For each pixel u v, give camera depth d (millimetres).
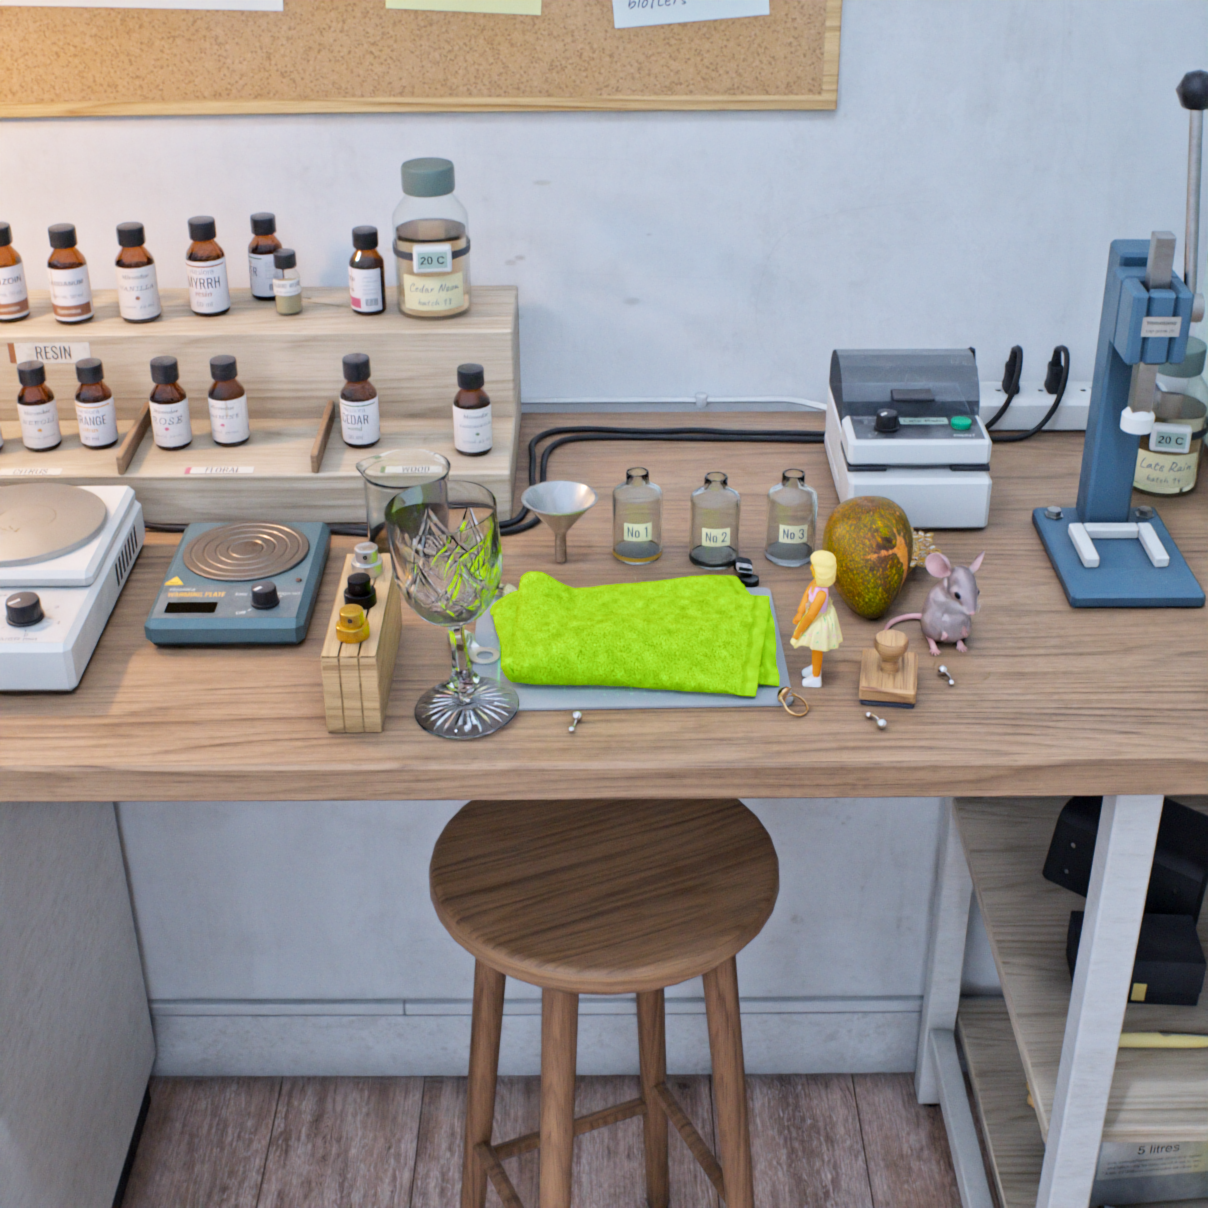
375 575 1396
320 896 2151
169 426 1621
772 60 1665
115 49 1656
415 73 1669
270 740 1320
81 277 1657
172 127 1704
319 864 2128
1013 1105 2022
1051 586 1514
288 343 1662
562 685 1378
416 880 2140
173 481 1597
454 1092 2249
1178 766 1295
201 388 1683
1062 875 1850
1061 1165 1531
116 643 1440
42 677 1360
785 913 2166
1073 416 1775
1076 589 1480
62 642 1352
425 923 2171
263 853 2120
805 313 1798
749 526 1611
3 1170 1650
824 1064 2266
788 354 1819
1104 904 1393
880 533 1438
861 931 2180
